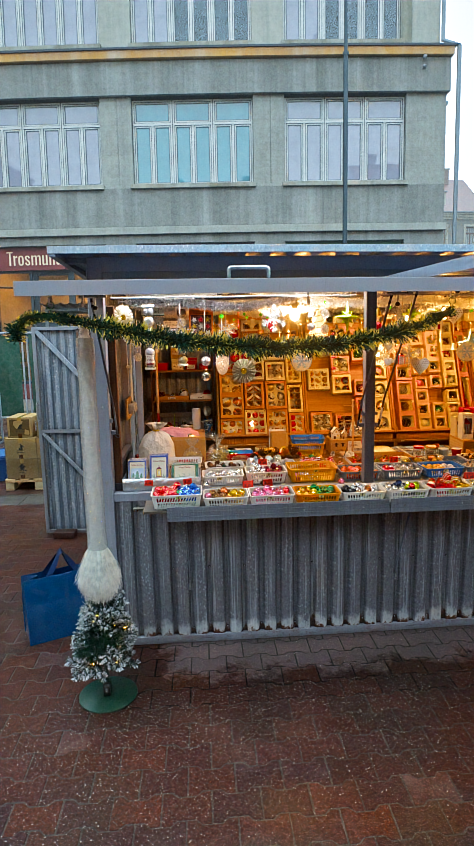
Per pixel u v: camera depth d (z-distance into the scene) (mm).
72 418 5117
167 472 3407
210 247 2845
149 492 3226
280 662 3165
